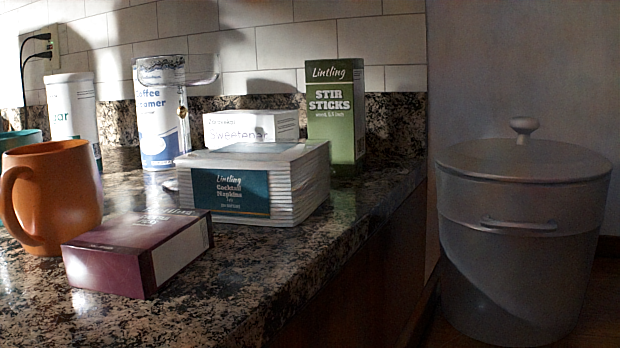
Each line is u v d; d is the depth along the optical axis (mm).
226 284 311
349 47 711
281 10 748
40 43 1053
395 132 697
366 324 476
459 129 673
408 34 666
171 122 682
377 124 707
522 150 407
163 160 688
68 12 982
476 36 631
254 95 792
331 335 389
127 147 948
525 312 389
